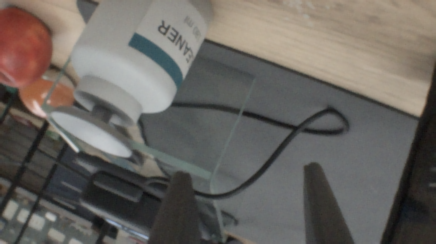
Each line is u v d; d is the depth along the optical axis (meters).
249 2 0.277
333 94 0.328
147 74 0.258
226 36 0.323
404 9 0.227
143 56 0.257
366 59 0.280
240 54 0.332
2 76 0.432
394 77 0.284
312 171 0.085
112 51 0.253
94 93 0.259
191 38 0.280
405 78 0.279
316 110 0.360
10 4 0.421
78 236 4.009
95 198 0.398
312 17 0.266
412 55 0.257
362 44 0.268
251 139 0.474
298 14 0.269
